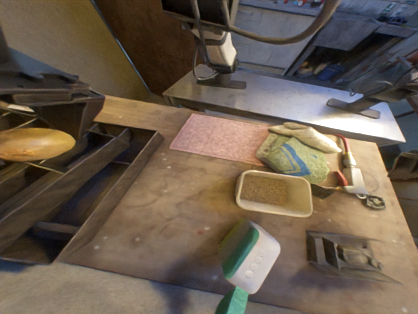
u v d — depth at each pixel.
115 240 0.215
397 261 0.232
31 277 0.167
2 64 0.068
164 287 0.189
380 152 0.995
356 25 1.363
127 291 0.173
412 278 0.221
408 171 0.231
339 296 0.201
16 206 0.185
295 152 0.265
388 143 0.452
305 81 2.108
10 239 0.160
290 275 0.210
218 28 0.187
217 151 0.323
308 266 0.218
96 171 0.220
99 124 0.295
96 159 0.205
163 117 0.377
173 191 0.266
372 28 1.363
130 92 1.336
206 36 0.231
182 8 0.171
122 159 0.292
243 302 0.135
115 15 0.795
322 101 0.509
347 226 0.257
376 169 0.339
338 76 2.055
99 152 0.202
